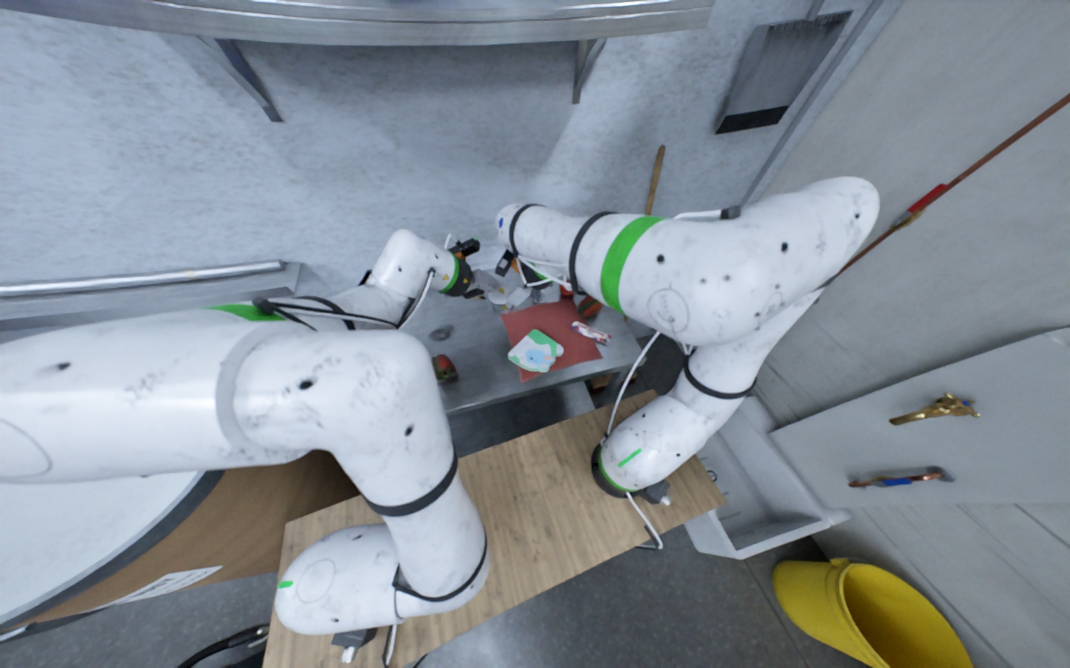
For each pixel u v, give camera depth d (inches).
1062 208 30.04
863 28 33.89
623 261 12.75
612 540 26.69
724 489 61.99
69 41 23.08
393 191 34.60
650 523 27.51
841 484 47.60
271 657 22.63
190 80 25.01
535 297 43.62
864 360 44.14
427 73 27.65
